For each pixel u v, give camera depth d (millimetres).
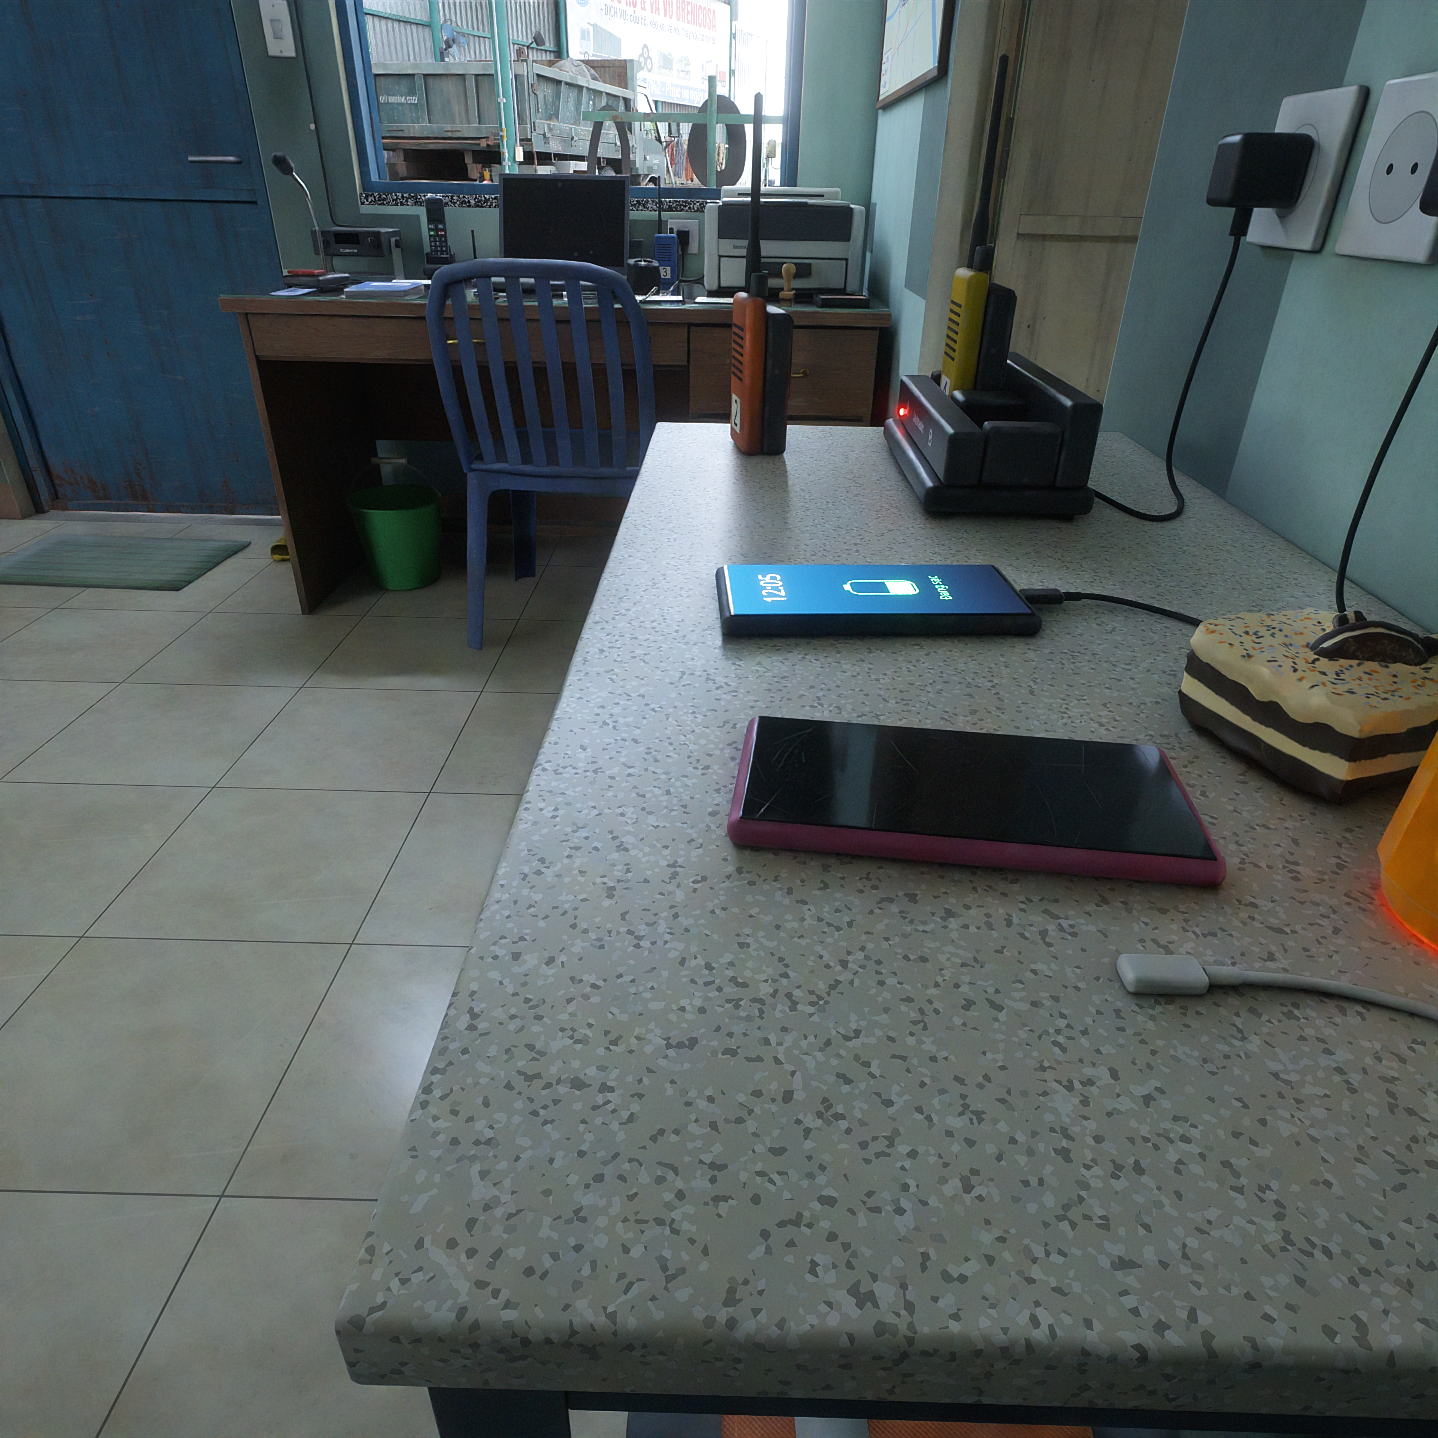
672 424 847
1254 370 646
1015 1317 181
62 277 2805
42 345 2899
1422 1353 177
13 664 2173
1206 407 710
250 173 2664
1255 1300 185
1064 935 274
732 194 2451
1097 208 1659
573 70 10881
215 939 1404
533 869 296
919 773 328
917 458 668
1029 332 1765
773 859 302
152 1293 960
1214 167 599
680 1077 228
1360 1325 181
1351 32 553
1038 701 399
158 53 2532
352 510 2506
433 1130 214
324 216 2627
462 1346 179
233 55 2506
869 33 2402
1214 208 706
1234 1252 193
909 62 1957
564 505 3013
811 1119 218
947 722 382
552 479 2106
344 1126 1132
